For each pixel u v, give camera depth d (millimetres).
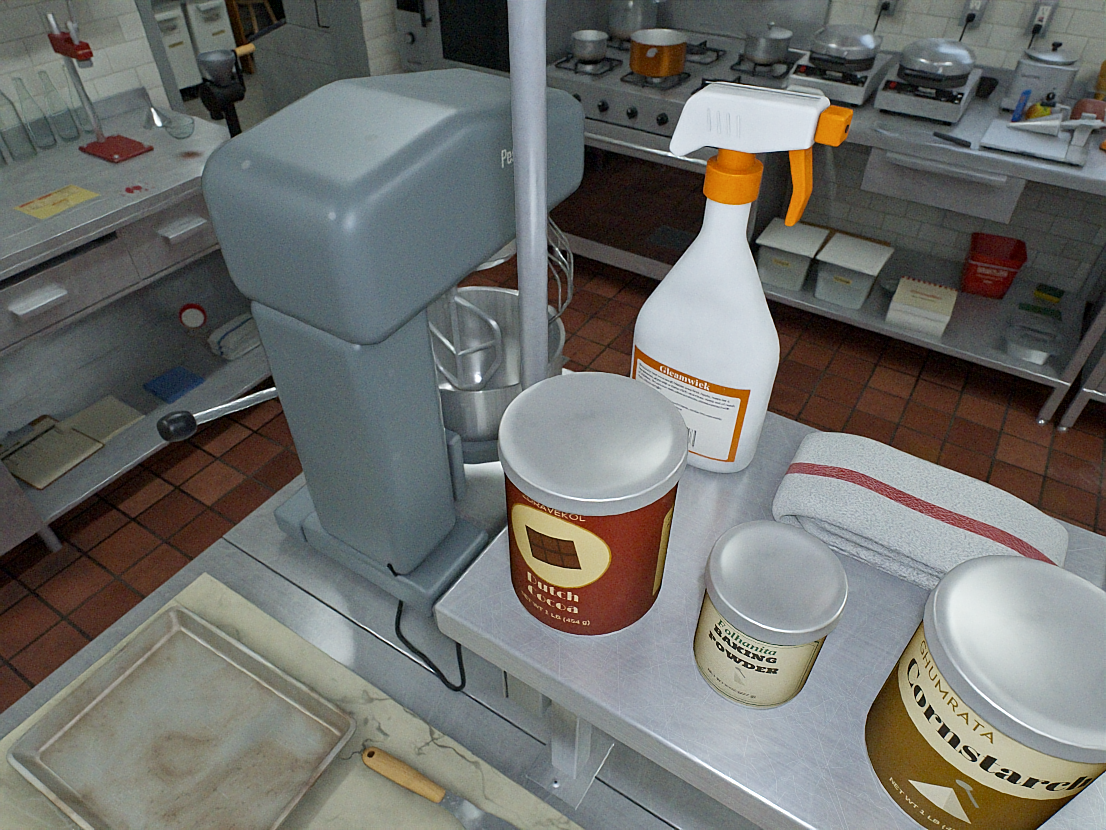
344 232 648
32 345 2519
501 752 899
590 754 894
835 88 2549
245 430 2644
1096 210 2826
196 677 935
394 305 723
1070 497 2427
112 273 2046
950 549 478
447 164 715
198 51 5087
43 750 865
